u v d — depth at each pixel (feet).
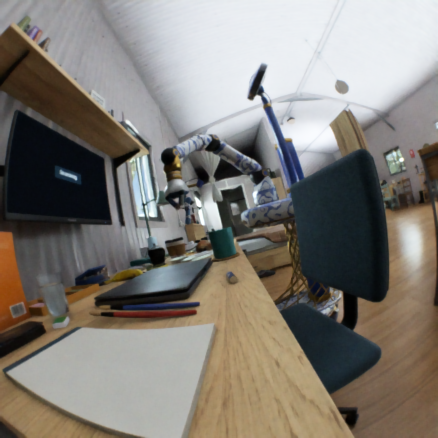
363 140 7.650
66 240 2.207
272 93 13.757
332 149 27.625
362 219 1.194
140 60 6.196
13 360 0.316
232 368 0.391
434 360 1.028
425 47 4.184
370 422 0.874
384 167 18.034
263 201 3.486
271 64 9.932
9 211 0.914
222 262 2.052
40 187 1.314
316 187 1.767
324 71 11.262
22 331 0.492
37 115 1.656
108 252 3.221
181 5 4.169
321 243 1.804
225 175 30.150
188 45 6.530
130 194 4.750
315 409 0.191
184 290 1.105
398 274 4.154
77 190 1.922
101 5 2.755
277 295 6.524
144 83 7.564
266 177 3.531
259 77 2.972
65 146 1.735
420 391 0.785
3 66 0.674
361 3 3.925
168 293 1.098
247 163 3.452
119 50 4.657
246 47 7.789
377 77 9.765
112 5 2.991
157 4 3.773
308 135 23.863
